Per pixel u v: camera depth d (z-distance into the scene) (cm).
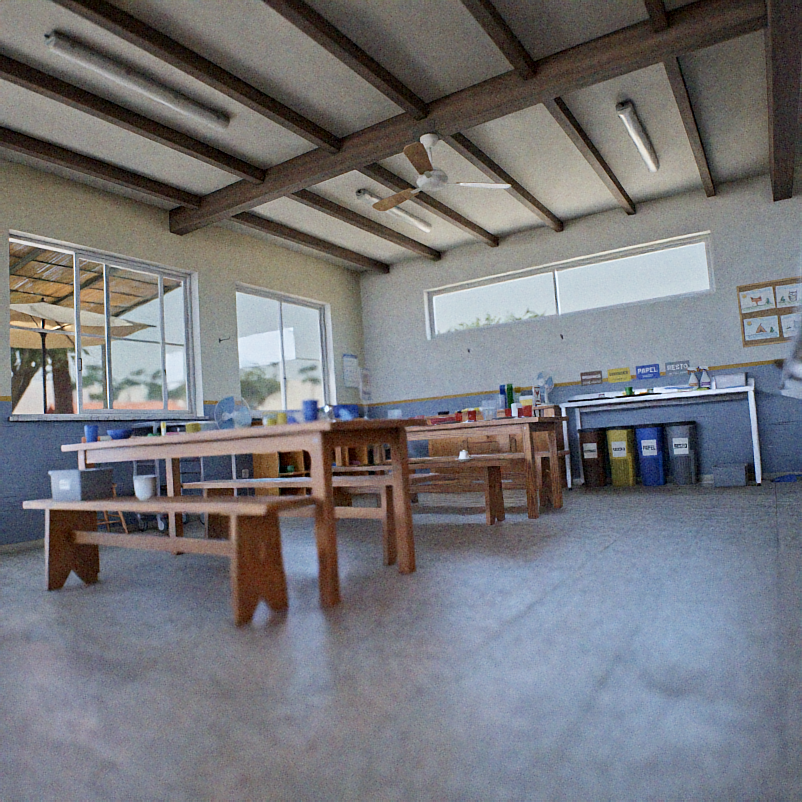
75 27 310.7
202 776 115.6
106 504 263.1
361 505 612.5
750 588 216.5
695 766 106.7
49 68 342.6
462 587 253.5
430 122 414.4
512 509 497.8
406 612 222.5
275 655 184.5
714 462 593.6
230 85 364.3
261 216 604.7
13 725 141.2
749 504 421.4
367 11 319.9
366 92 398.8
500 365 720.0
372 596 249.2
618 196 584.2
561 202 621.1
